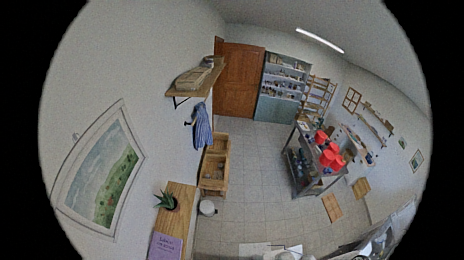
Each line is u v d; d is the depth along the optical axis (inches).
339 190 74.22
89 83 5.29
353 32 21.14
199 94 23.01
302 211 64.13
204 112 46.17
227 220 59.58
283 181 83.02
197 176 60.23
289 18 42.40
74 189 3.08
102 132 8.19
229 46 91.85
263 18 55.04
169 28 16.66
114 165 10.11
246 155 99.87
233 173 85.69
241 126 129.13
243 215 62.78
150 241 14.35
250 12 46.82
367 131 73.12
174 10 14.94
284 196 73.57
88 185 5.25
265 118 135.81
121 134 11.62
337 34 34.09
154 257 11.20
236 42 95.96
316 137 66.32
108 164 9.04
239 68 105.56
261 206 67.88
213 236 51.03
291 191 76.56
